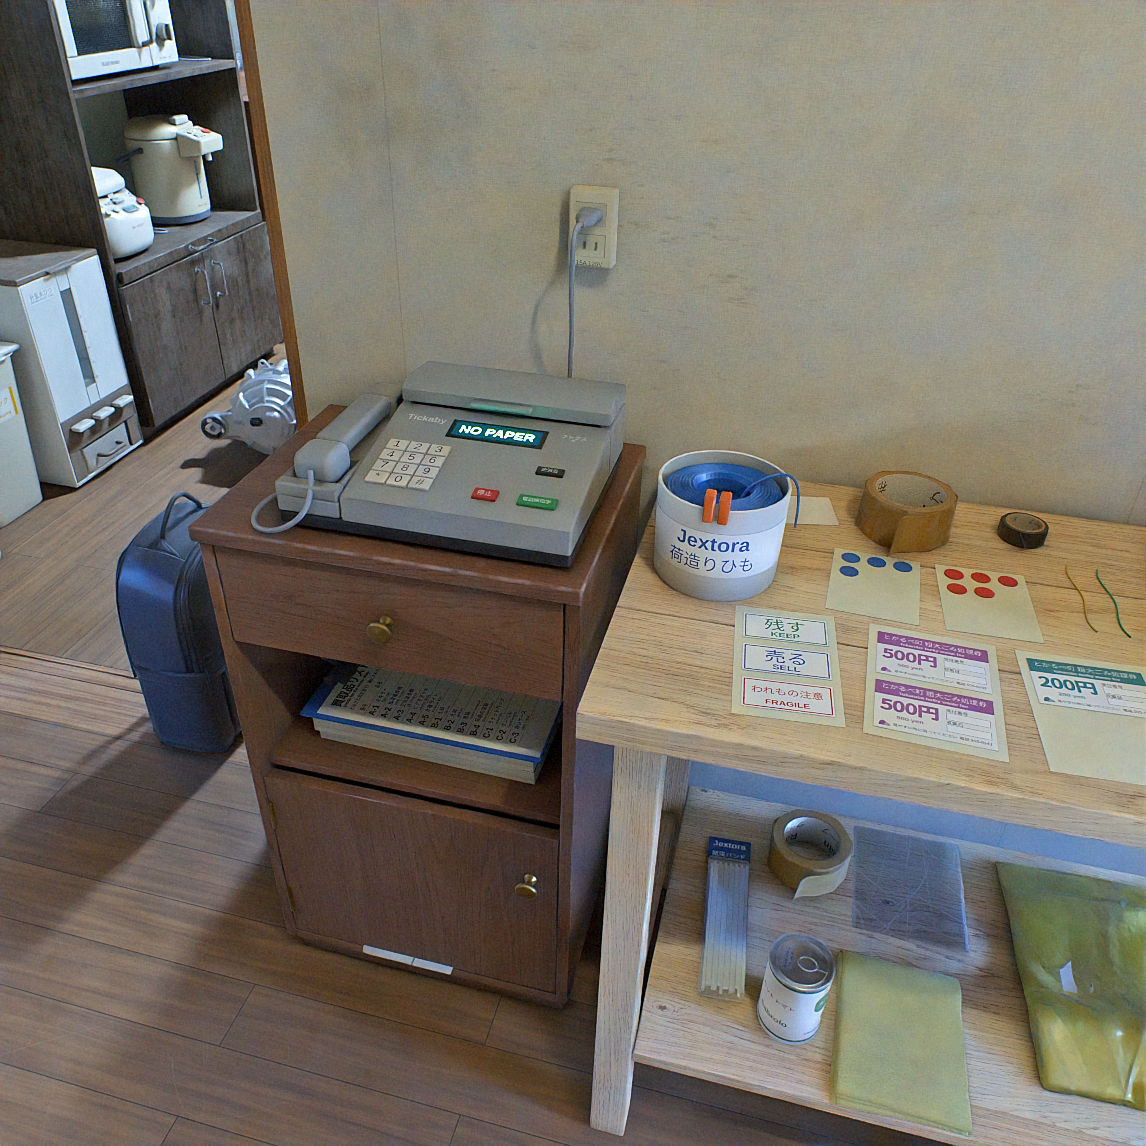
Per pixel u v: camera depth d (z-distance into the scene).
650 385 1.213
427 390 1.119
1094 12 0.901
